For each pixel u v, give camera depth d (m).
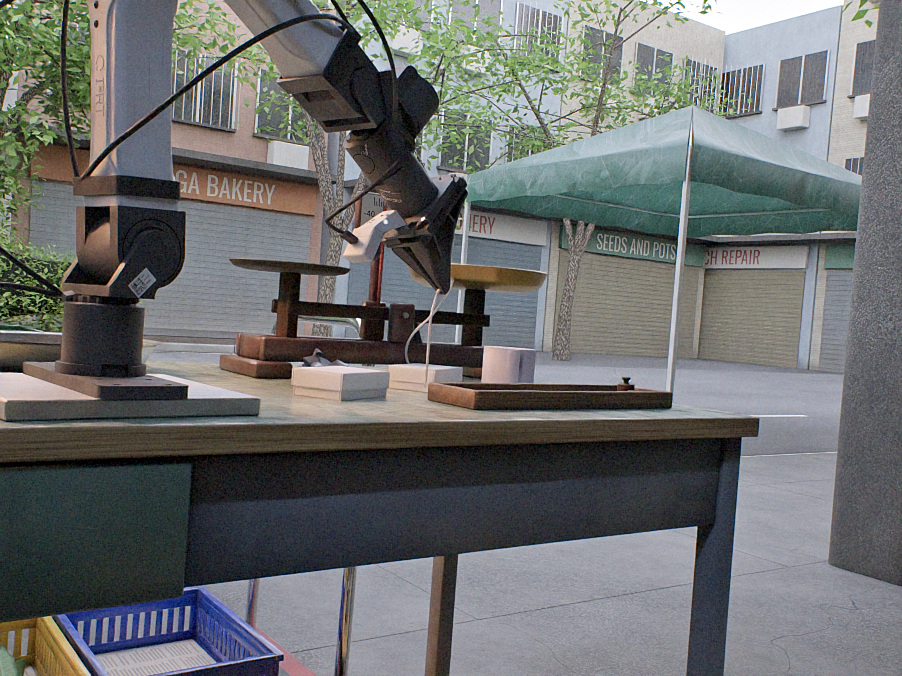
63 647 1.507
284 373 1.100
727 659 2.429
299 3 0.854
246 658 1.509
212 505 0.702
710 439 1.045
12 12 11.873
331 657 2.236
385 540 0.797
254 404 0.740
